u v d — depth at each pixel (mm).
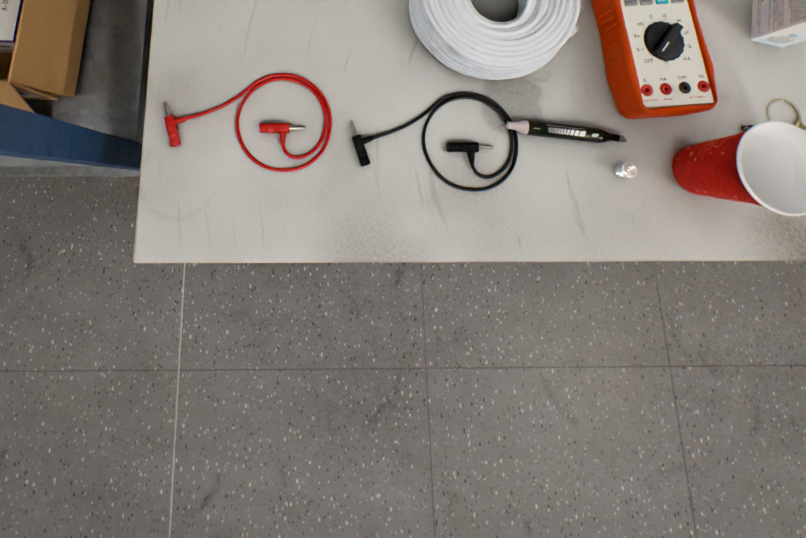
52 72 692
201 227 540
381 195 551
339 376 1306
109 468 1246
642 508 1247
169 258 531
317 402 1290
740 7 614
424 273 1371
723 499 1255
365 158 551
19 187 1406
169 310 1337
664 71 548
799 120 577
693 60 552
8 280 1347
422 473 1256
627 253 541
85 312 1332
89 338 1317
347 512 1233
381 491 1245
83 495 1231
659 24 558
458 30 540
